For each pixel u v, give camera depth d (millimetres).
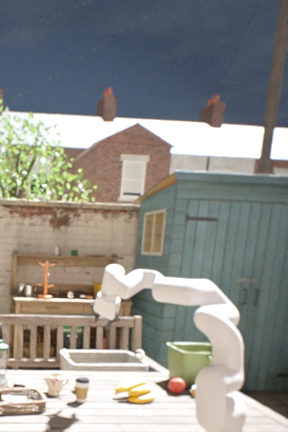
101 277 4796
